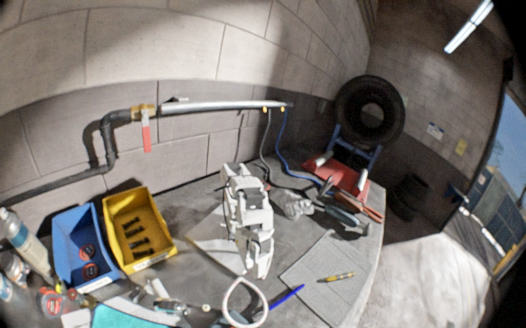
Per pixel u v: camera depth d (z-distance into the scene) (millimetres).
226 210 498
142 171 468
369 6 1215
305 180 756
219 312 248
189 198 524
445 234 1474
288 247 428
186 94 460
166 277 288
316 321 239
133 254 290
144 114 313
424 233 1551
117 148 373
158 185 540
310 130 1362
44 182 212
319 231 494
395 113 998
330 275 350
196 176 663
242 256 288
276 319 247
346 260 393
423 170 1917
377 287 941
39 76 123
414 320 482
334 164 956
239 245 284
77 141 271
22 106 109
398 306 697
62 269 150
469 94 819
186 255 352
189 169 617
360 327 638
